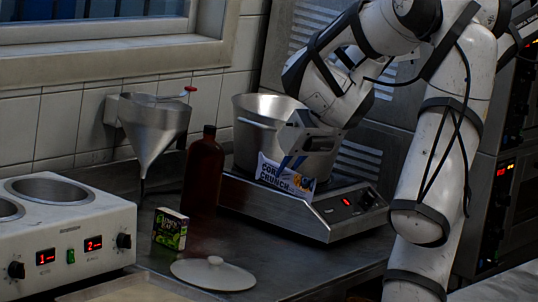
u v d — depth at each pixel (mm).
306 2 3708
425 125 2290
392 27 2446
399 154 3605
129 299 2662
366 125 3650
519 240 3903
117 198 2831
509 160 3541
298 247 3198
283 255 3119
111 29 3354
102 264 2738
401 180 2290
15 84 2960
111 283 2694
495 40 2269
